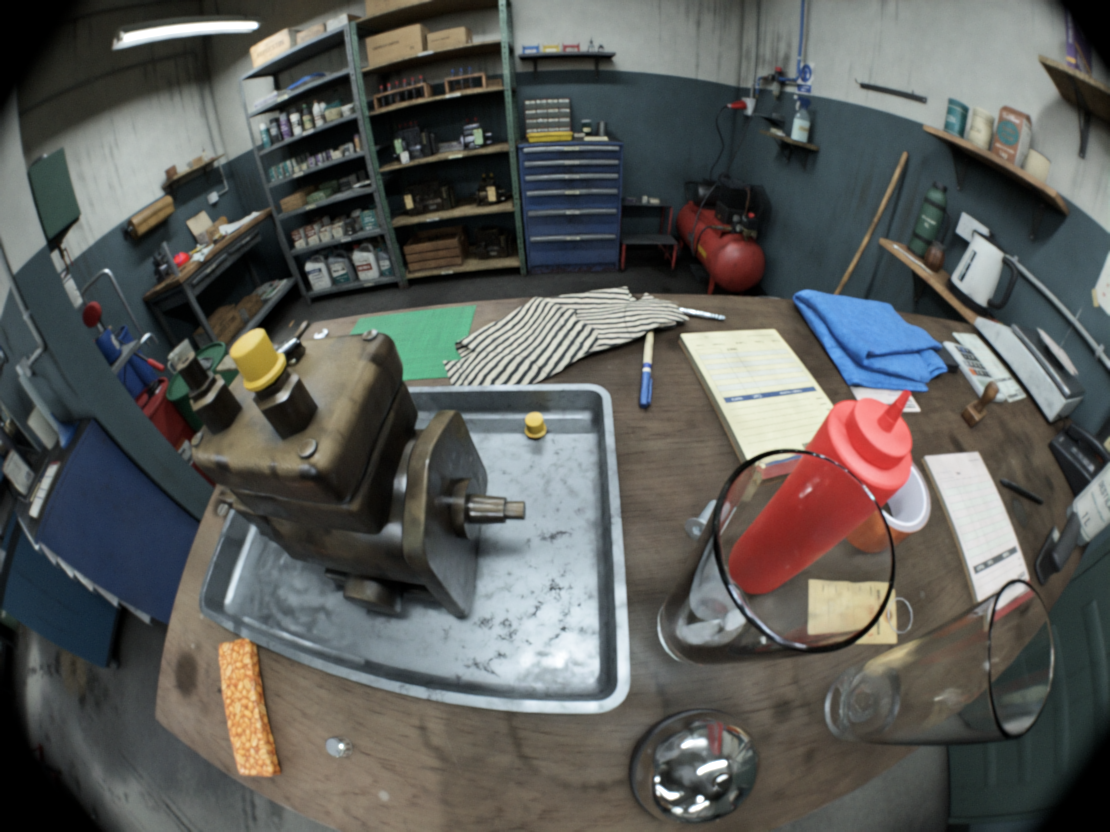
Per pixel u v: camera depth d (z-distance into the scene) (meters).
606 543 0.262
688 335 0.433
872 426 0.128
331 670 0.171
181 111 1.072
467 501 0.214
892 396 0.368
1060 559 0.115
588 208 2.224
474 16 1.480
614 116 2.092
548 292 2.388
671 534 0.275
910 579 0.212
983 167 0.455
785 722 0.161
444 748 0.164
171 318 1.577
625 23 1.563
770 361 0.398
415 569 0.169
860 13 0.592
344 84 1.675
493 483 0.311
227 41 1.005
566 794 0.145
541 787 0.148
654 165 2.364
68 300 0.315
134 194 0.960
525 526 0.283
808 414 0.339
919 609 0.190
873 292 1.198
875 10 0.508
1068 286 0.261
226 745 0.119
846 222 1.277
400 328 0.483
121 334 0.890
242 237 1.801
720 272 1.987
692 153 2.276
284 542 0.181
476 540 0.256
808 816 0.456
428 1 1.126
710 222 2.064
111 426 0.532
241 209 2.150
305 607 0.223
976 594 0.171
